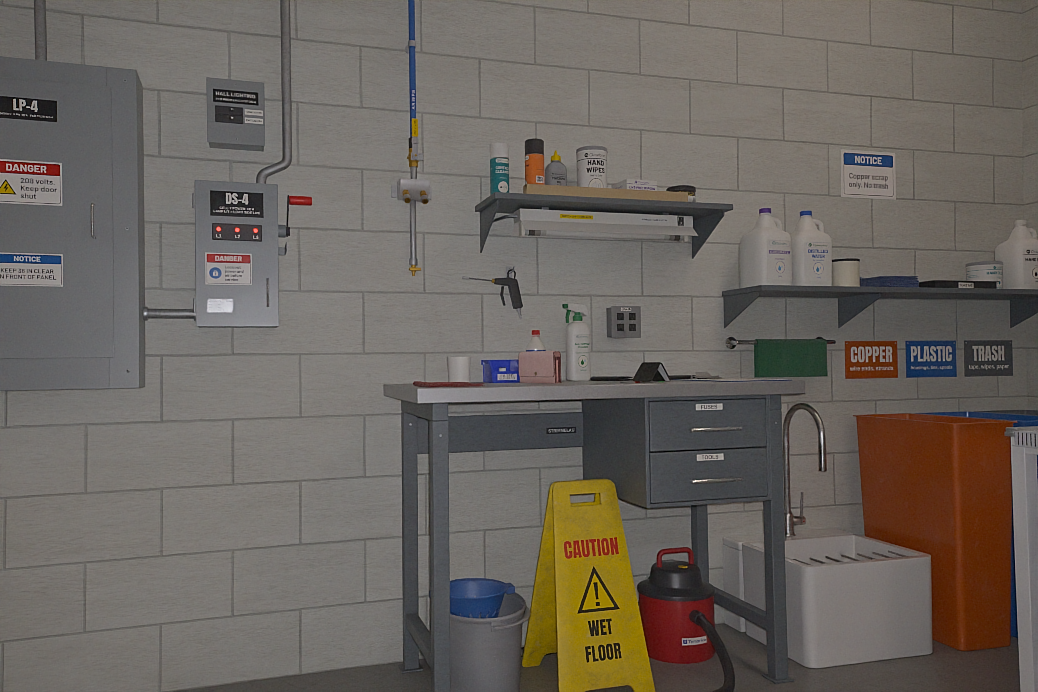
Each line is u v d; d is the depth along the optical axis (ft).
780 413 8.525
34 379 7.681
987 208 11.685
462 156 9.440
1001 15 11.820
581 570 8.212
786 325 10.679
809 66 10.864
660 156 10.193
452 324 9.360
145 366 8.404
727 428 8.137
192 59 8.606
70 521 8.178
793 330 10.708
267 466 8.731
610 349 9.936
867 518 10.602
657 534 10.065
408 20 9.290
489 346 9.485
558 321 9.744
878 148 11.162
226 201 8.264
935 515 9.560
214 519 8.566
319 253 8.939
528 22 9.715
